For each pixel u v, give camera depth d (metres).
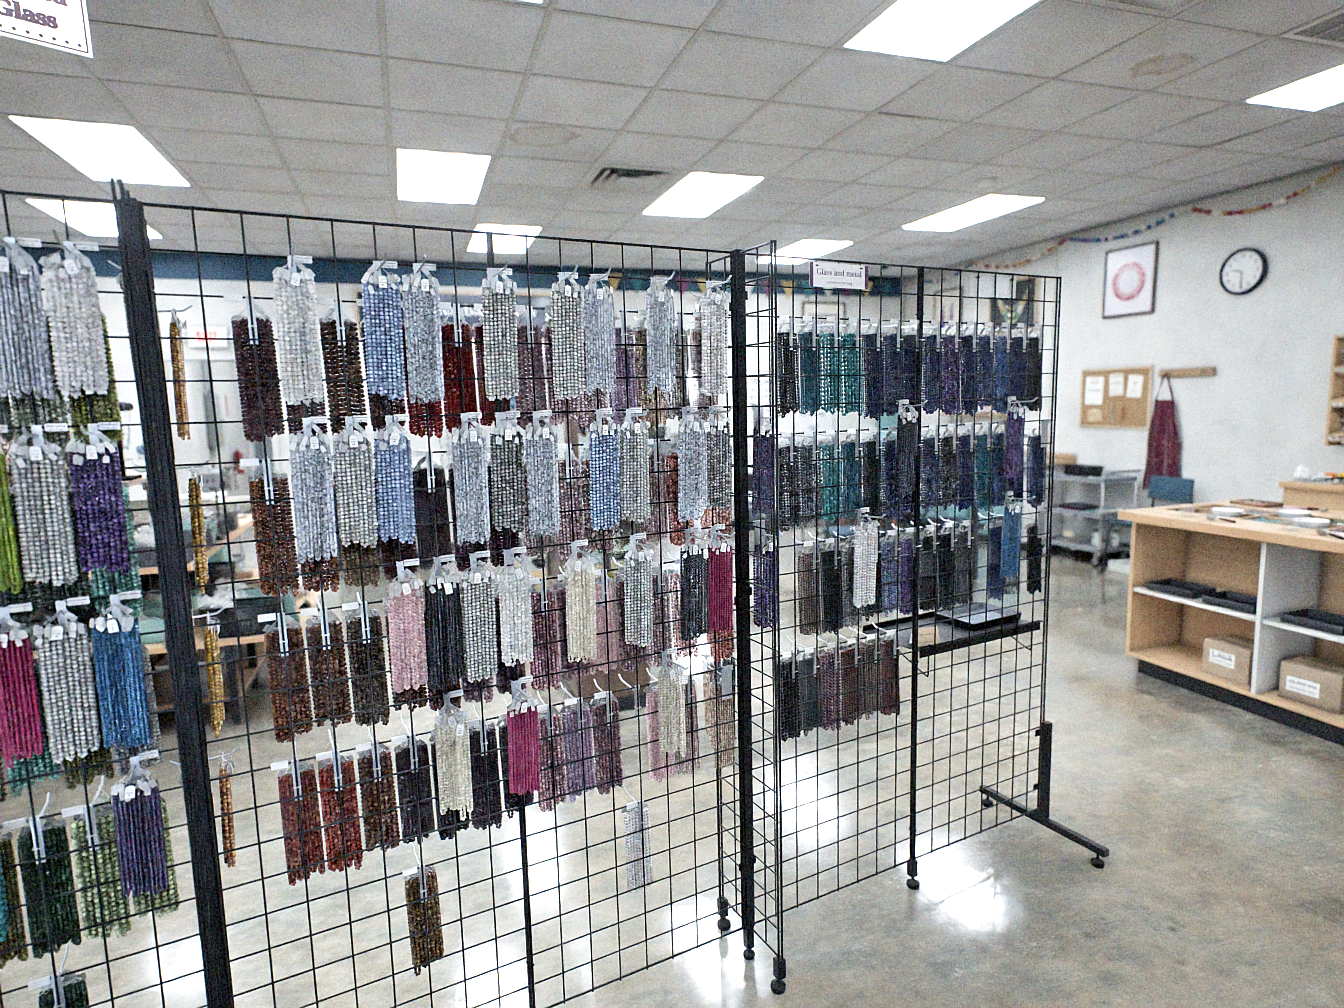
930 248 8.029
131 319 1.245
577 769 1.892
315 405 1.531
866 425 9.990
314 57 3.342
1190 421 6.457
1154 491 6.633
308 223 6.290
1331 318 5.446
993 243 7.864
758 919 2.345
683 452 1.876
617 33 3.188
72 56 3.291
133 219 1.347
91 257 7.080
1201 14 3.180
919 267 2.223
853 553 2.247
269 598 3.850
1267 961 2.135
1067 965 2.132
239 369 1.479
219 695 1.616
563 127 4.247
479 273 8.200
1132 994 2.027
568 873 2.598
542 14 3.022
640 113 4.072
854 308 9.733
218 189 5.272
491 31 3.142
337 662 1.603
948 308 9.155
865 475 2.242
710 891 2.484
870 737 3.571
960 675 4.328
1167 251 6.549
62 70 3.431
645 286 8.811
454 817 1.736
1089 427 7.406
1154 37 3.370
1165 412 6.615
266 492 1.498
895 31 3.250
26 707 1.335
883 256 8.396
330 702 1.608
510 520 1.690
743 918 2.178
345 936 2.322
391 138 4.359
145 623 3.593
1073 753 3.368
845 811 2.940
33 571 1.310
